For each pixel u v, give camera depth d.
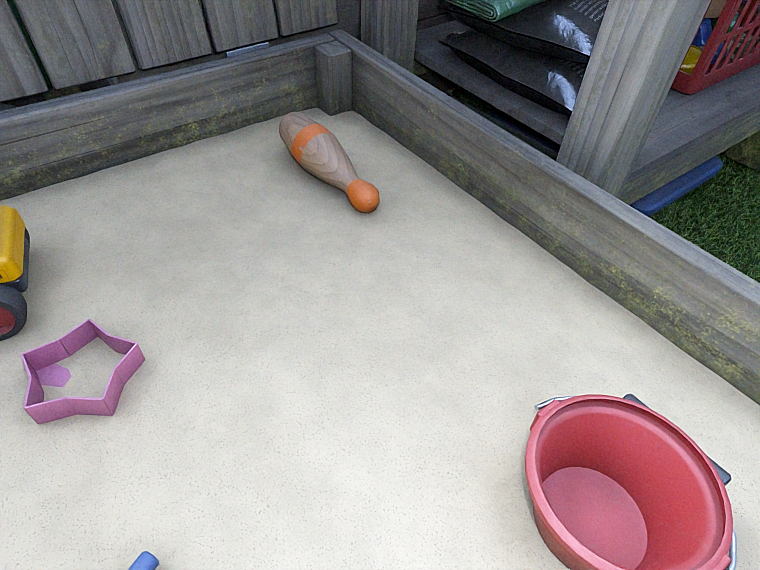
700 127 0.779
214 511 0.442
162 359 0.535
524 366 0.549
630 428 0.430
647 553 0.419
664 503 0.421
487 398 0.520
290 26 0.842
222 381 0.520
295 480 0.459
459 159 0.743
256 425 0.492
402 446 0.482
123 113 0.738
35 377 0.503
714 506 0.380
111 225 0.678
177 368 0.529
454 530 0.436
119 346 0.529
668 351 0.575
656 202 0.943
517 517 0.445
